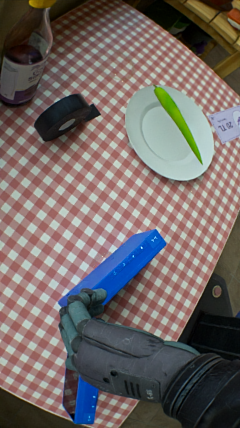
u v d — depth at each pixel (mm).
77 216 453
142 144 503
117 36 549
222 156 593
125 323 451
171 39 610
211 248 540
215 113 609
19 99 414
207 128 566
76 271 437
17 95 401
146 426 1156
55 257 429
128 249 415
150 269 484
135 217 490
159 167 505
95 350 212
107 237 465
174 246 509
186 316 495
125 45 552
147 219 498
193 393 156
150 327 466
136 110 511
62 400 384
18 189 425
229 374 154
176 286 497
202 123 565
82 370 221
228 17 620
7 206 415
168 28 870
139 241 414
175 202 525
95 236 458
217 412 135
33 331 396
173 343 198
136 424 1141
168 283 492
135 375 191
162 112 546
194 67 617
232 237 1531
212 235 546
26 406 983
